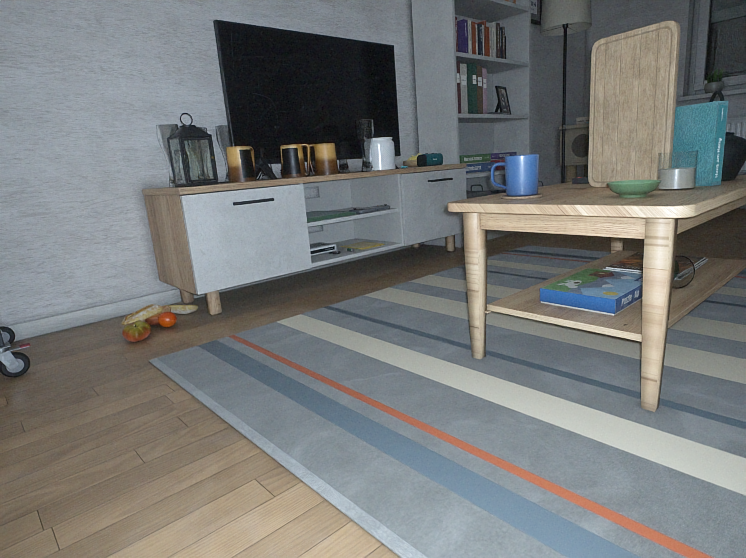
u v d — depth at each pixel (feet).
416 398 3.611
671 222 2.875
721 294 5.498
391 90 8.291
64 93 5.789
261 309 6.315
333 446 3.069
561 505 2.414
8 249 5.615
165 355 4.872
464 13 10.018
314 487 2.686
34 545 2.429
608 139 4.198
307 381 4.036
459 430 3.145
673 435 2.921
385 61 8.122
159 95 6.500
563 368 3.928
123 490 2.812
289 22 7.647
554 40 12.888
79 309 6.181
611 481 2.561
